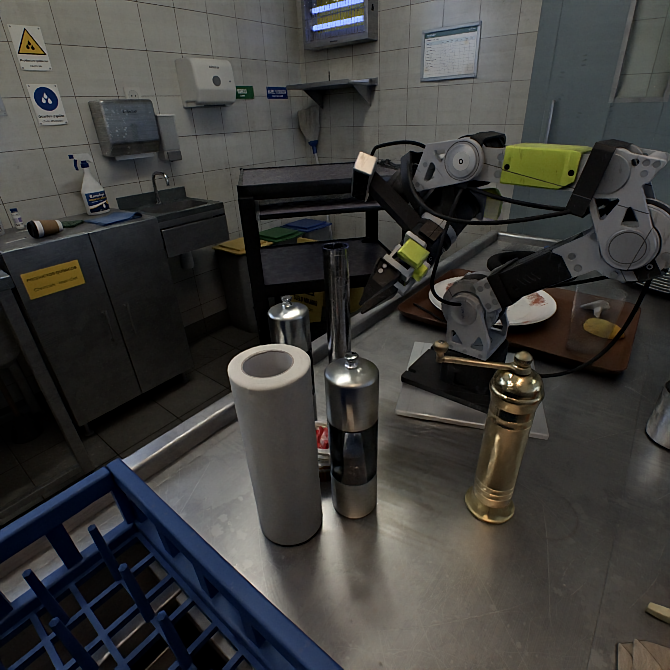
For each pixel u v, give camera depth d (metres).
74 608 0.376
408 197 0.519
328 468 0.449
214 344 2.535
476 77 2.060
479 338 0.579
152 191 2.146
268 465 0.339
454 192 0.500
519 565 0.370
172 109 2.104
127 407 1.999
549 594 0.345
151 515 0.324
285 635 0.240
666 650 0.299
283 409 0.312
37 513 0.322
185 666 0.295
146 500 0.331
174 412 1.953
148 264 1.769
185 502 0.447
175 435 0.508
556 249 0.437
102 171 1.925
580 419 0.542
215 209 2.086
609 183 0.372
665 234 0.368
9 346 1.273
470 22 1.973
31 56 1.584
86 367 1.677
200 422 0.529
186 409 1.970
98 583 0.391
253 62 2.401
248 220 1.431
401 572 0.369
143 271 1.760
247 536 0.407
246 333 2.649
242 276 2.436
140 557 0.412
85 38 1.713
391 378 0.644
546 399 0.583
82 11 1.675
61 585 0.351
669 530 0.392
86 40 1.718
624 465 0.468
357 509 0.413
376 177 0.523
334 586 0.360
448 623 0.329
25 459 1.699
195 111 2.206
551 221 2.083
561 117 1.872
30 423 1.806
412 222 0.523
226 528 0.416
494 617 0.332
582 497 0.432
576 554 0.376
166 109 2.079
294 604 0.348
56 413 1.414
